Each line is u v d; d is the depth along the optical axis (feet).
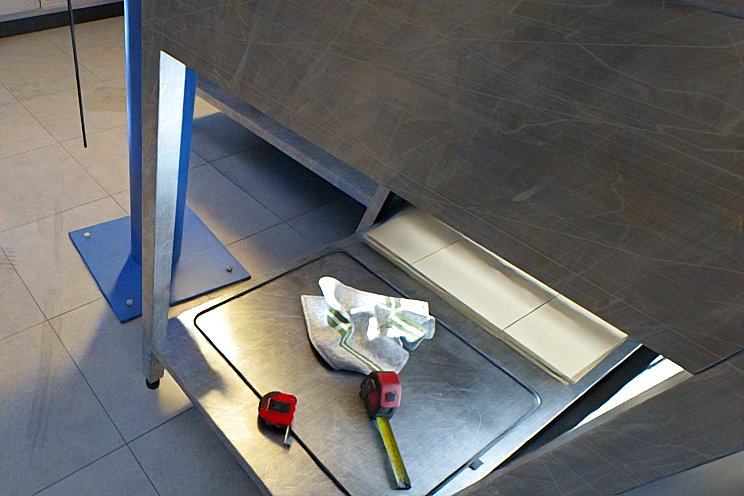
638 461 0.823
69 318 3.905
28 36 8.061
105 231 4.588
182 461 3.105
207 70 1.361
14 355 3.650
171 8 1.380
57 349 3.694
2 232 4.622
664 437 0.773
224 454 3.141
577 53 0.665
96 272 4.209
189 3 1.305
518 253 0.847
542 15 0.679
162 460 3.108
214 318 3.045
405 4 0.830
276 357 2.848
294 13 1.031
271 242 4.581
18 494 2.948
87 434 3.222
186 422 3.293
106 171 5.358
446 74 0.822
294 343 2.920
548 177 0.758
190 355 2.848
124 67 7.267
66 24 8.384
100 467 3.070
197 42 1.346
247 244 4.556
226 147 5.743
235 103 5.054
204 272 4.229
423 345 2.924
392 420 2.579
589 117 0.683
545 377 2.780
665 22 0.583
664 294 0.697
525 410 2.632
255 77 1.212
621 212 0.699
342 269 3.367
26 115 6.205
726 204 0.605
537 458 0.990
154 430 3.249
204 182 5.241
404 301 3.133
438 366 2.821
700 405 0.715
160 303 2.631
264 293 3.199
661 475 0.801
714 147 0.593
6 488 2.971
